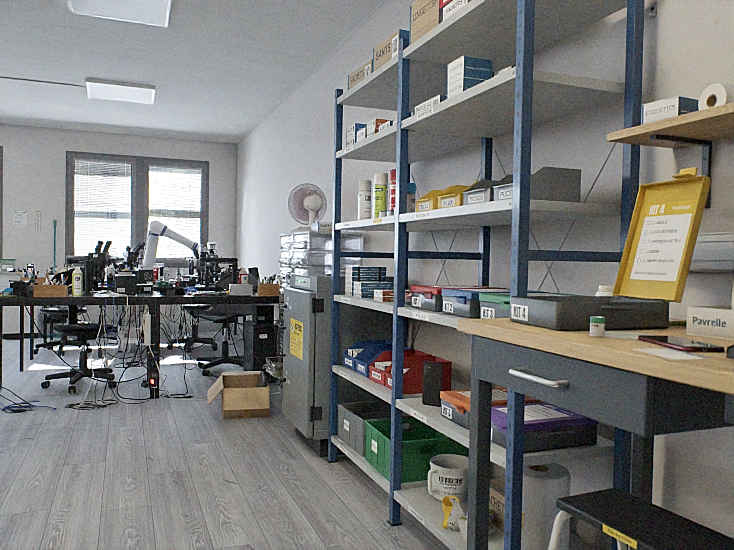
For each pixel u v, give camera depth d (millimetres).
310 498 2666
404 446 2484
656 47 1814
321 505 2593
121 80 5579
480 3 1846
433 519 2145
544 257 1700
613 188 1968
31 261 7705
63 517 2427
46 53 4861
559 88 1777
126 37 4466
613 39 1974
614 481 1837
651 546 1247
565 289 2178
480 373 1465
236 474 2941
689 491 1695
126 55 4872
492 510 2091
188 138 8299
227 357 5535
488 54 2300
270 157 6622
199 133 7943
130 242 8110
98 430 3627
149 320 4412
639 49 1787
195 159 8395
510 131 2380
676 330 1371
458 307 2037
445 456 2452
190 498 2641
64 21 4180
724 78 1607
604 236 2003
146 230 8111
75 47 4705
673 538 1285
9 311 7287
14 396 4436
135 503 2577
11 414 3945
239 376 4372
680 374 920
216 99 6194
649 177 1834
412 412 2253
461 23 2004
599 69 2031
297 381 3347
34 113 6977
